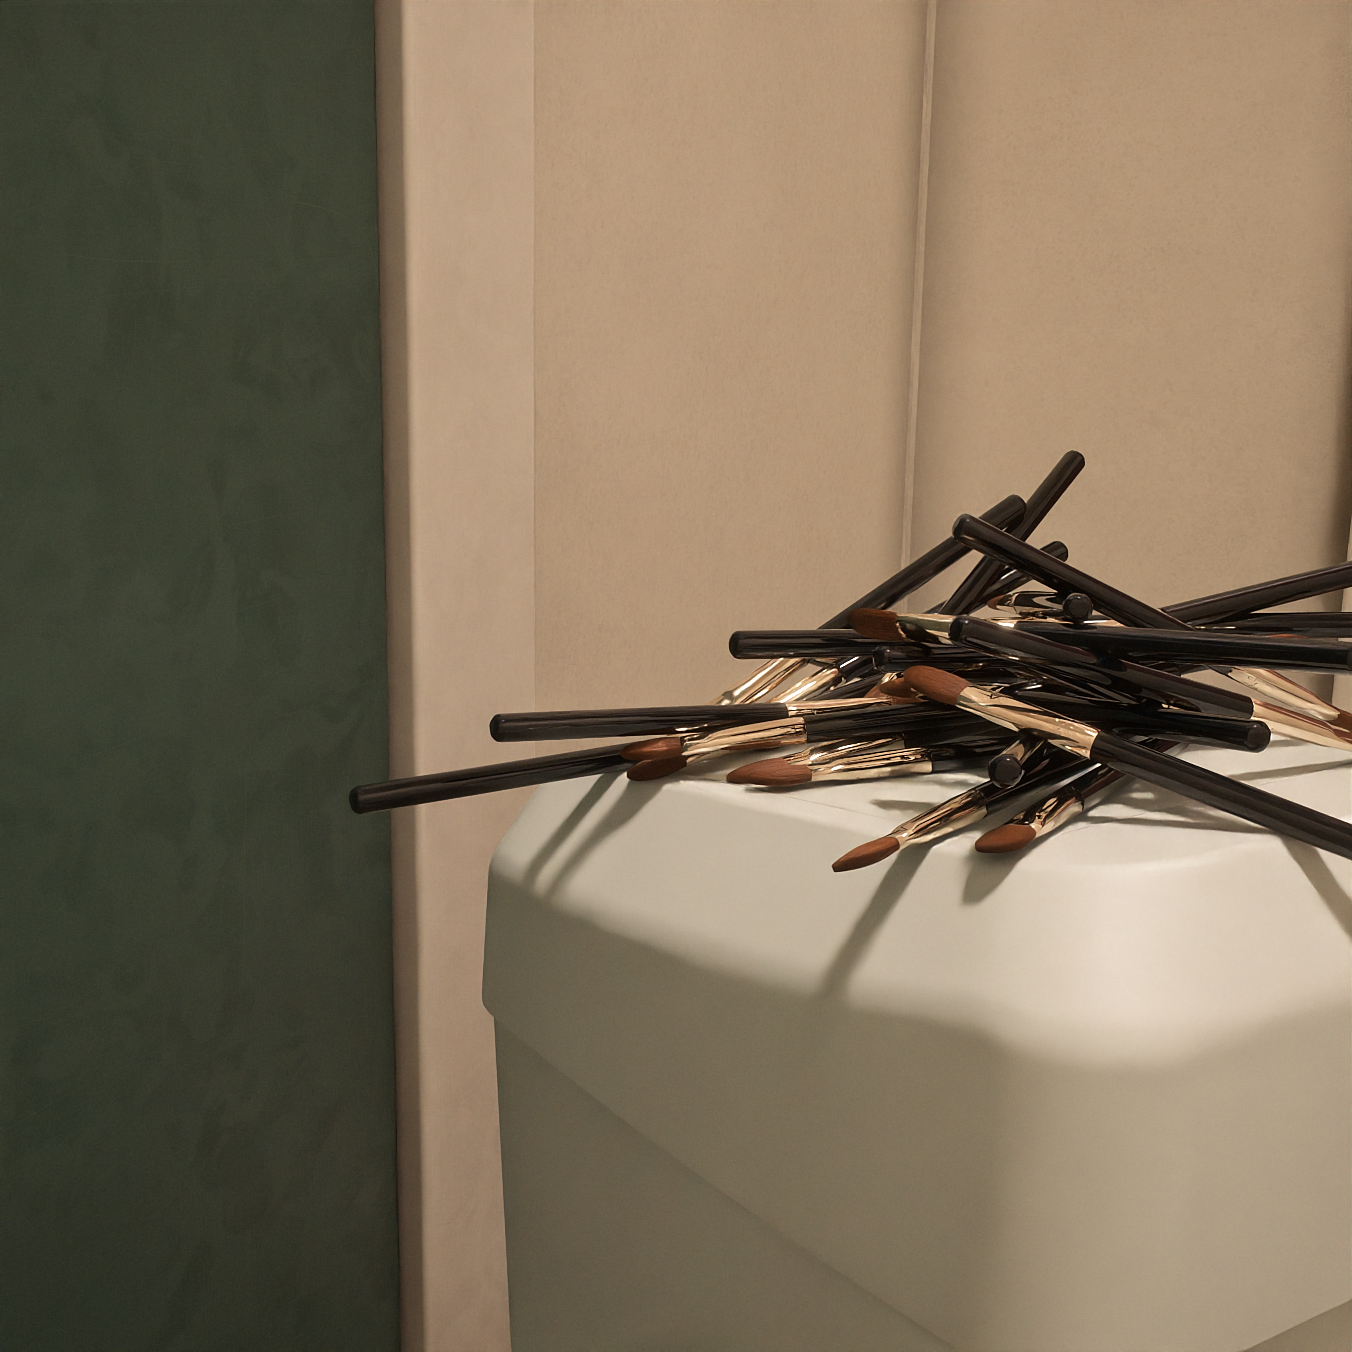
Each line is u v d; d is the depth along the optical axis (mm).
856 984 511
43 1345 696
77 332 643
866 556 1268
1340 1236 509
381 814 822
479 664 847
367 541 789
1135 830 516
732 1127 558
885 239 1225
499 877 662
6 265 614
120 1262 724
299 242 729
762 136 1069
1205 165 1172
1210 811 532
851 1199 519
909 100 1226
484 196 803
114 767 685
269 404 728
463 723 843
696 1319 595
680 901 580
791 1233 540
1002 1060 471
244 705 739
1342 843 493
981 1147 479
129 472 672
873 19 1166
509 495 849
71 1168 695
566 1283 664
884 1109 505
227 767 736
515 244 826
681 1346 605
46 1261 691
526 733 591
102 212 645
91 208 641
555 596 956
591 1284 648
